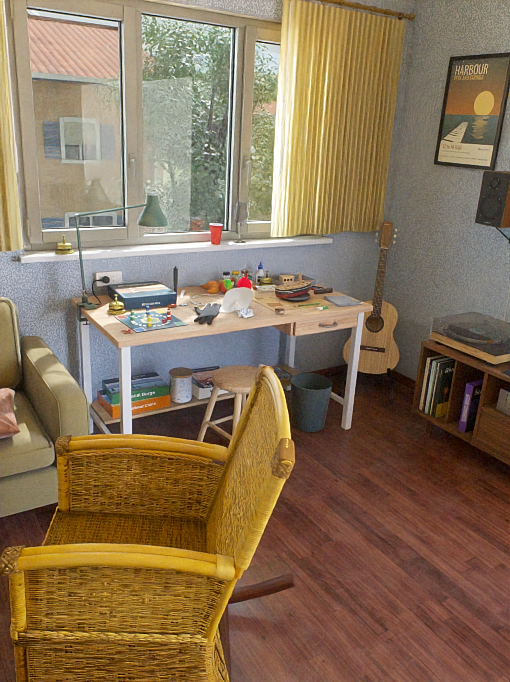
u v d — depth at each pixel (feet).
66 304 9.841
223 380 9.382
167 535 6.060
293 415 11.064
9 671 5.929
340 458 10.164
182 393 10.436
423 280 12.470
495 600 7.194
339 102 11.200
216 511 6.055
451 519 8.689
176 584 4.745
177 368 10.633
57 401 7.431
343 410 11.068
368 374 13.817
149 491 6.230
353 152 11.776
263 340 12.266
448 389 10.738
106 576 4.657
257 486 4.845
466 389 10.144
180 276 10.797
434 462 10.200
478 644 6.550
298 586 7.246
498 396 9.934
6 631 6.387
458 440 10.995
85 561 4.389
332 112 11.205
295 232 11.679
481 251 11.163
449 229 11.720
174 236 10.766
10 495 7.442
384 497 9.131
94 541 5.825
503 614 6.987
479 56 10.558
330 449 10.437
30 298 9.504
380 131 11.932
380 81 11.568
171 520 6.292
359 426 11.320
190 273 10.889
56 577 4.617
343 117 11.342
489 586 7.416
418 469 9.957
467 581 7.480
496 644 6.563
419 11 11.636
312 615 6.821
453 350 10.289
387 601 7.087
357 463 10.038
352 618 6.810
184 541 6.001
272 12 10.165
